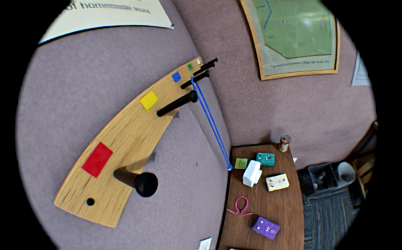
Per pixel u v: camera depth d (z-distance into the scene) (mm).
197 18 305
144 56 154
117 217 75
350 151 433
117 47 105
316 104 391
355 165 368
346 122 330
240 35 322
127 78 127
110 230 72
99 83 90
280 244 233
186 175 236
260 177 528
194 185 261
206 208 308
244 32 307
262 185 490
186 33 331
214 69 475
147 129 136
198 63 343
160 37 192
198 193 274
